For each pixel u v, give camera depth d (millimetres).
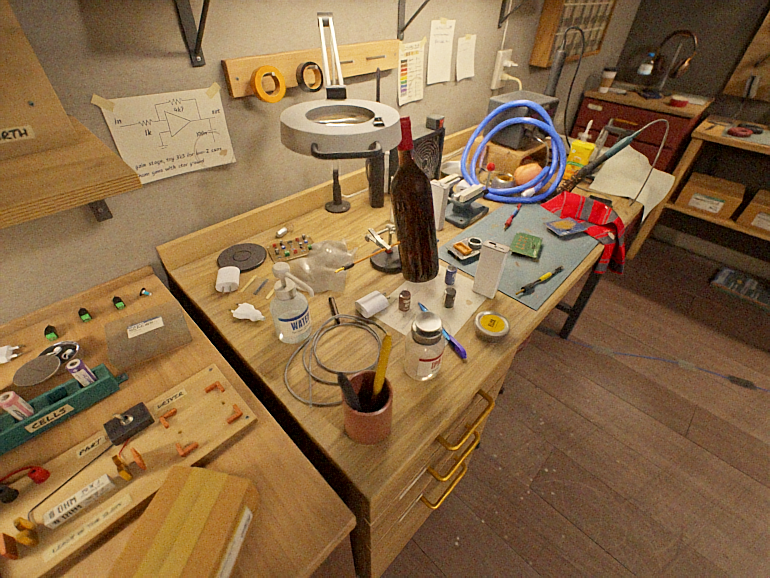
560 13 1238
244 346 586
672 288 1955
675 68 1760
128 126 582
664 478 1206
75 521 385
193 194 711
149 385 527
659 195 1066
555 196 964
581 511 1126
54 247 590
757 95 1724
